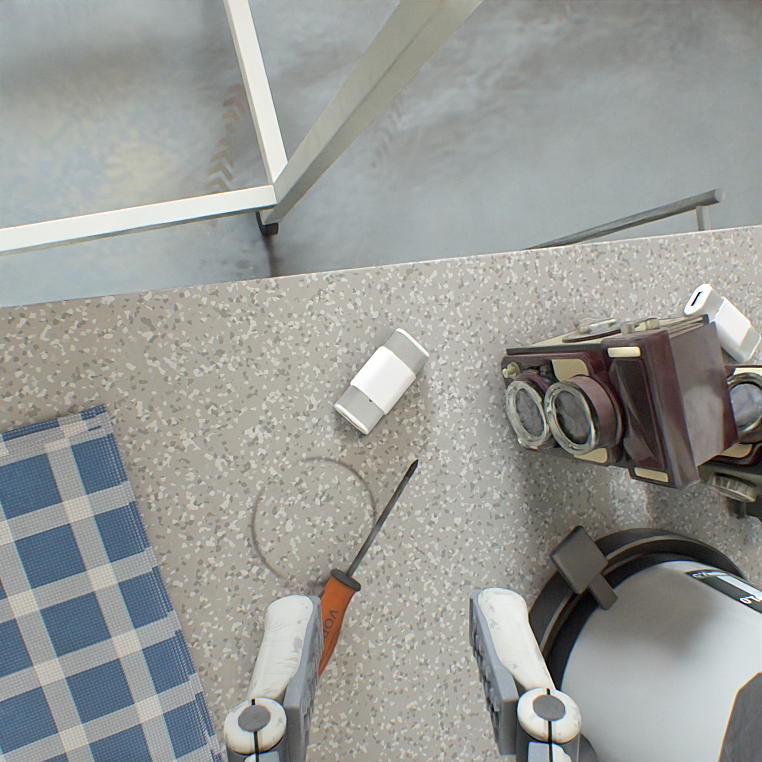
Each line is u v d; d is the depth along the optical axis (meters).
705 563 0.408
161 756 0.319
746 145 1.628
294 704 0.132
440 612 0.375
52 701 0.304
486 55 1.388
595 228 0.698
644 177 1.528
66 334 0.309
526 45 1.419
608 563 0.389
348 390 0.347
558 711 0.125
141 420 0.321
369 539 0.345
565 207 1.459
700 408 0.286
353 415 0.343
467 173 1.379
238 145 1.223
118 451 0.316
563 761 0.117
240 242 1.228
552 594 0.386
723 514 0.443
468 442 0.379
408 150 1.334
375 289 0.359
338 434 0.354
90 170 1.142
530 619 0.388
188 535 0.329
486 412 0.383
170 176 1.185
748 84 1.627
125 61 1.157
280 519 0.344
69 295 1.135
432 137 1.351
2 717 0.298
